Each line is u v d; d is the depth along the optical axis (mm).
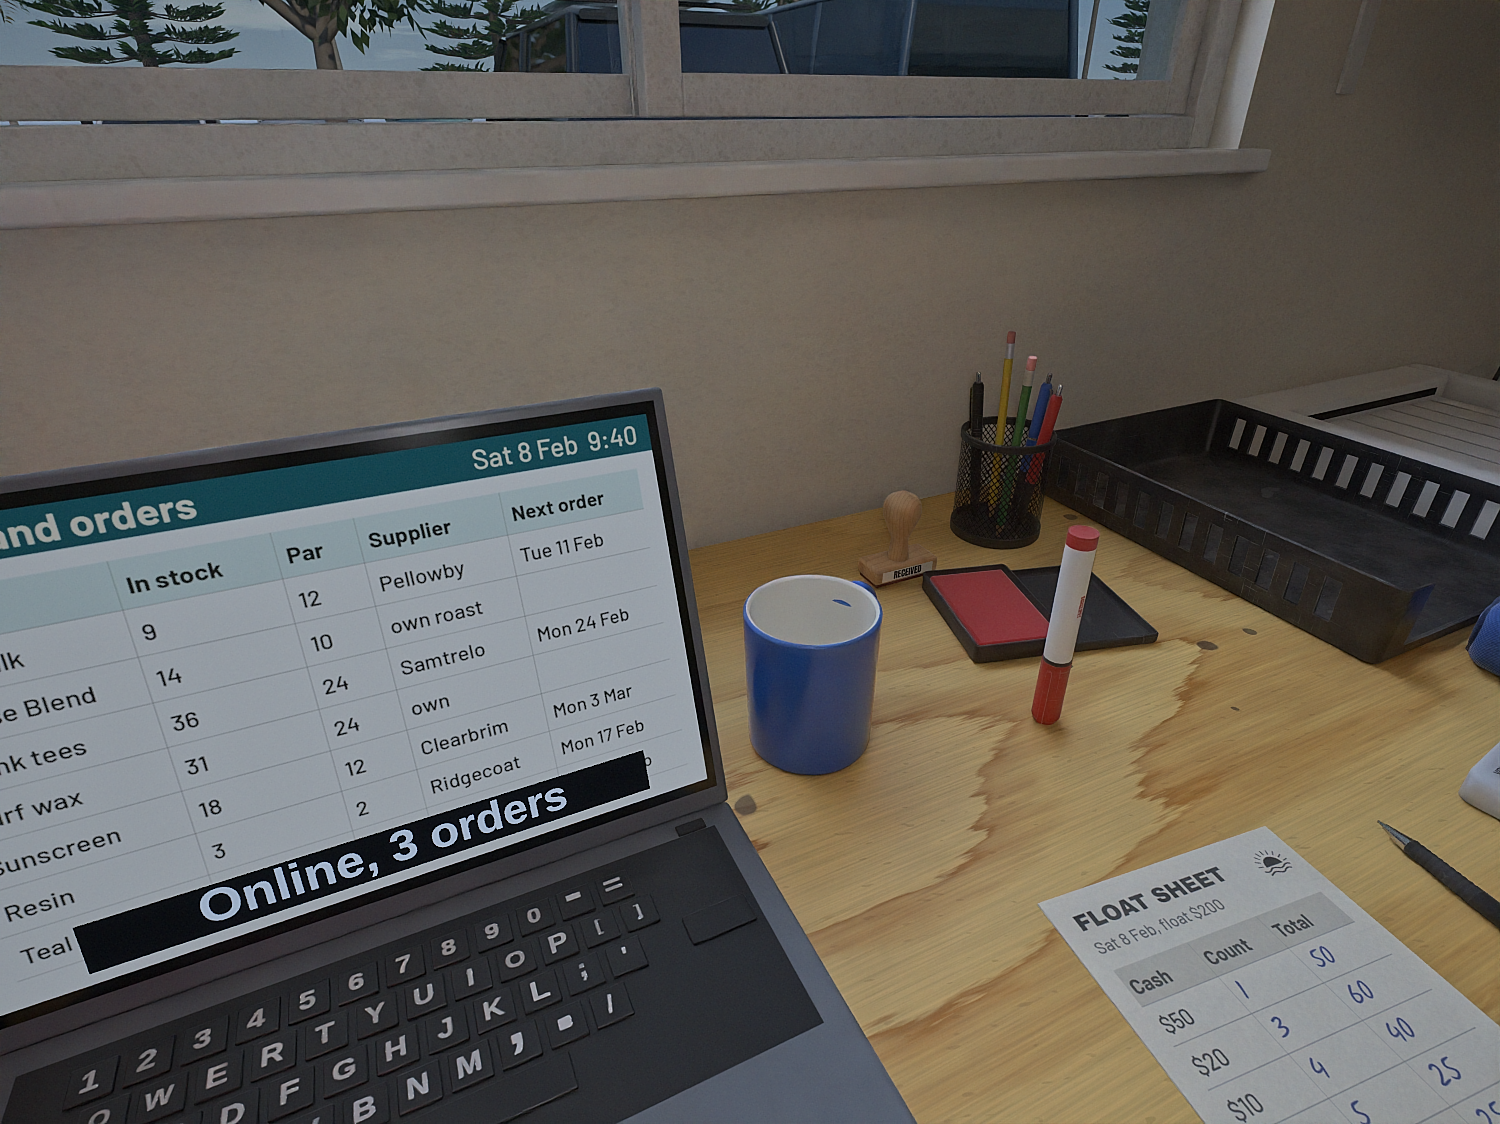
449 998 344
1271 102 820
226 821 342
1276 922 390
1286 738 506
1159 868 418
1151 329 888
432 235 551
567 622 390
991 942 383
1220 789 468
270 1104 306
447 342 585
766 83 645
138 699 323
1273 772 480
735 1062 320
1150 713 528
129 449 530
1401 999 356
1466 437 944
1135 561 707
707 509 742
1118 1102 320
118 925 331
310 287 534
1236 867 418
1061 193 758
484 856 390
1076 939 382
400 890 376
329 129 530
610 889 390
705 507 740
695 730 426
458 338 587
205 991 347
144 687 324
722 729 516
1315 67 824
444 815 379
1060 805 458
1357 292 1016
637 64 614
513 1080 313
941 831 442
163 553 320
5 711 307
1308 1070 330
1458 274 1094
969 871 418
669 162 629
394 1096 309
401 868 374
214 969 349
